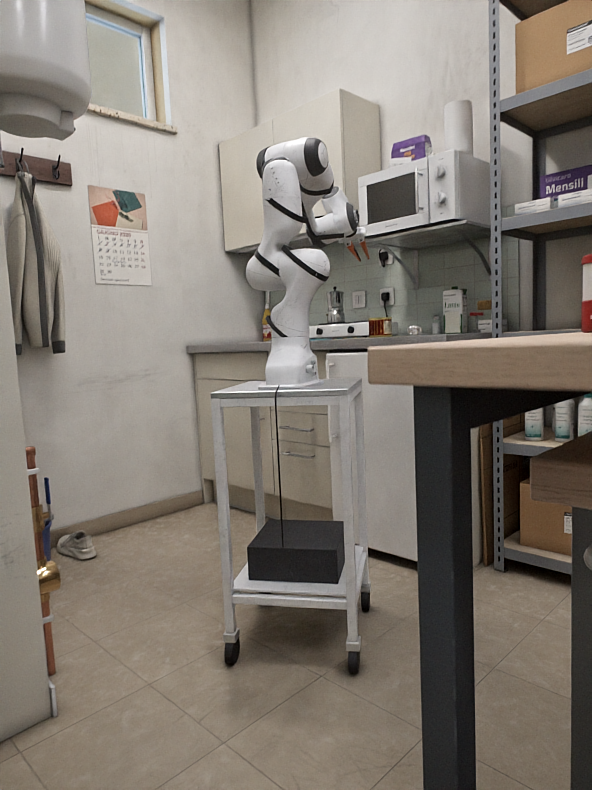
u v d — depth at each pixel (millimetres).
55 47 1502
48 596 1541
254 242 3015
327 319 2819
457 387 507
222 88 3153
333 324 2735
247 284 3341
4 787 1168
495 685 1428
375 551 2349
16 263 2304
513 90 2264
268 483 2745
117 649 1681
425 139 2370
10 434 1291
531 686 1418
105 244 2697
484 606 1839
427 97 2535
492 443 2167
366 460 2238
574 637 605
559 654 1550
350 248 2195
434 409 511
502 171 2331
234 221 3113
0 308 1265
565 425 1971
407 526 2130
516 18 2226
